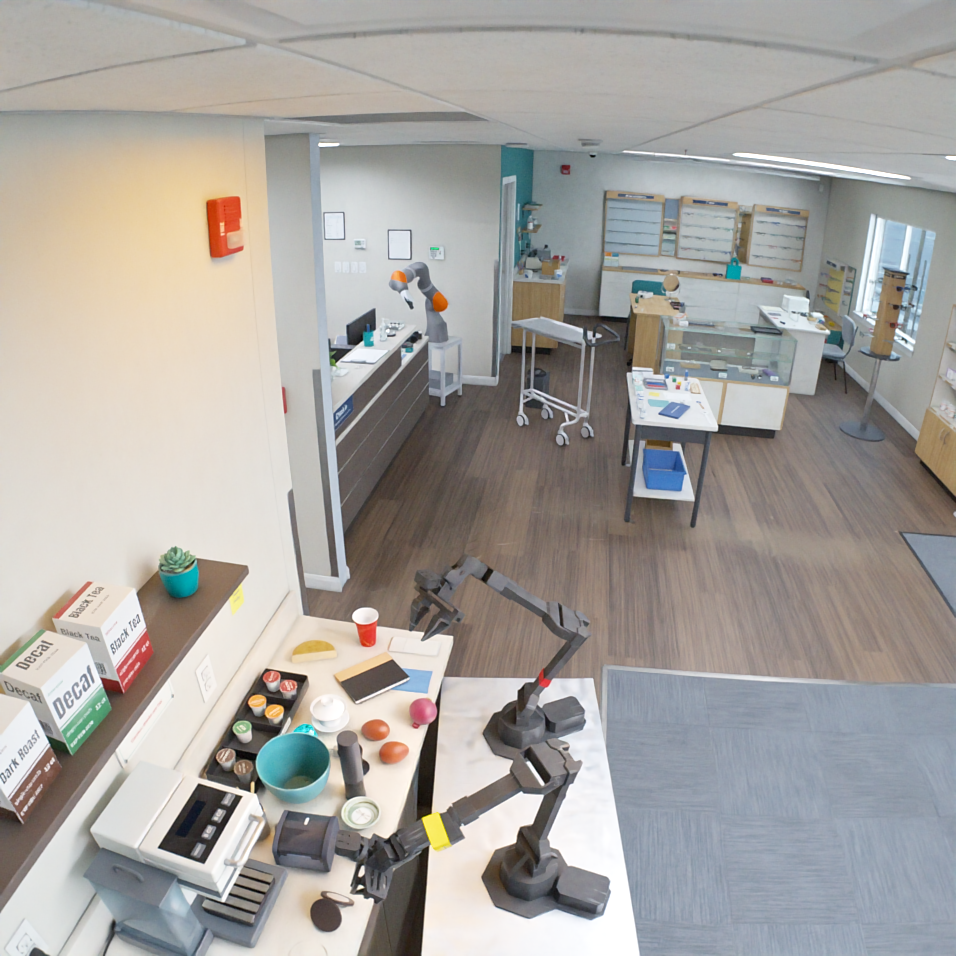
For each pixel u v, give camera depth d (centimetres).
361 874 137.2
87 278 109.7
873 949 185.9
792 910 204.8
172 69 68.5
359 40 59.8
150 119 119.0
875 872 214.2
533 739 181.1
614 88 98.0
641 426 428.2
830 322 827.7
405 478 514.1
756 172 794.4
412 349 562.2
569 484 509.0
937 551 420.7
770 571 404.5
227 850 110.5
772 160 431.7
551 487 504.3
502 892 141.0
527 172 859.3
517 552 424.5
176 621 126.0
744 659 332.1
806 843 230.4
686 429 423.8
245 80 85.5
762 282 913.9
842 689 307.8
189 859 107.2
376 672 196.6
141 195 121.2
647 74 78.9
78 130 99.8
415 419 584.4
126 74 67.5
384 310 693.0
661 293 848.7
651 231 940.6
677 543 434.9
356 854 118.0
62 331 105.3
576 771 123.6
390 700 188.3
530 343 809.4
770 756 272.8
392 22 53.8
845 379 719.9
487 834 156.9
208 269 151.0
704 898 213.2
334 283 688.5
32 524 102.2
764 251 921.9
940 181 314.6
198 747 157.4
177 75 73.7
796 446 582.5
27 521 100.9
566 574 403.2
